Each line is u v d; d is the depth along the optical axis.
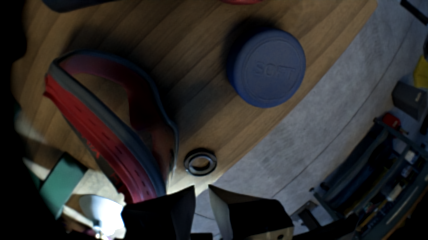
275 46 0.157
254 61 0.156
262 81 0.163
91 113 0.099
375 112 1.419
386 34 1.184
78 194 0.182
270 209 0.086
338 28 0.216
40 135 0.146
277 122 0.230
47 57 0.131
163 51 0.169
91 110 0.097
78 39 0.139
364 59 1.166
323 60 0.223
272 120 0.227
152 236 0.074
